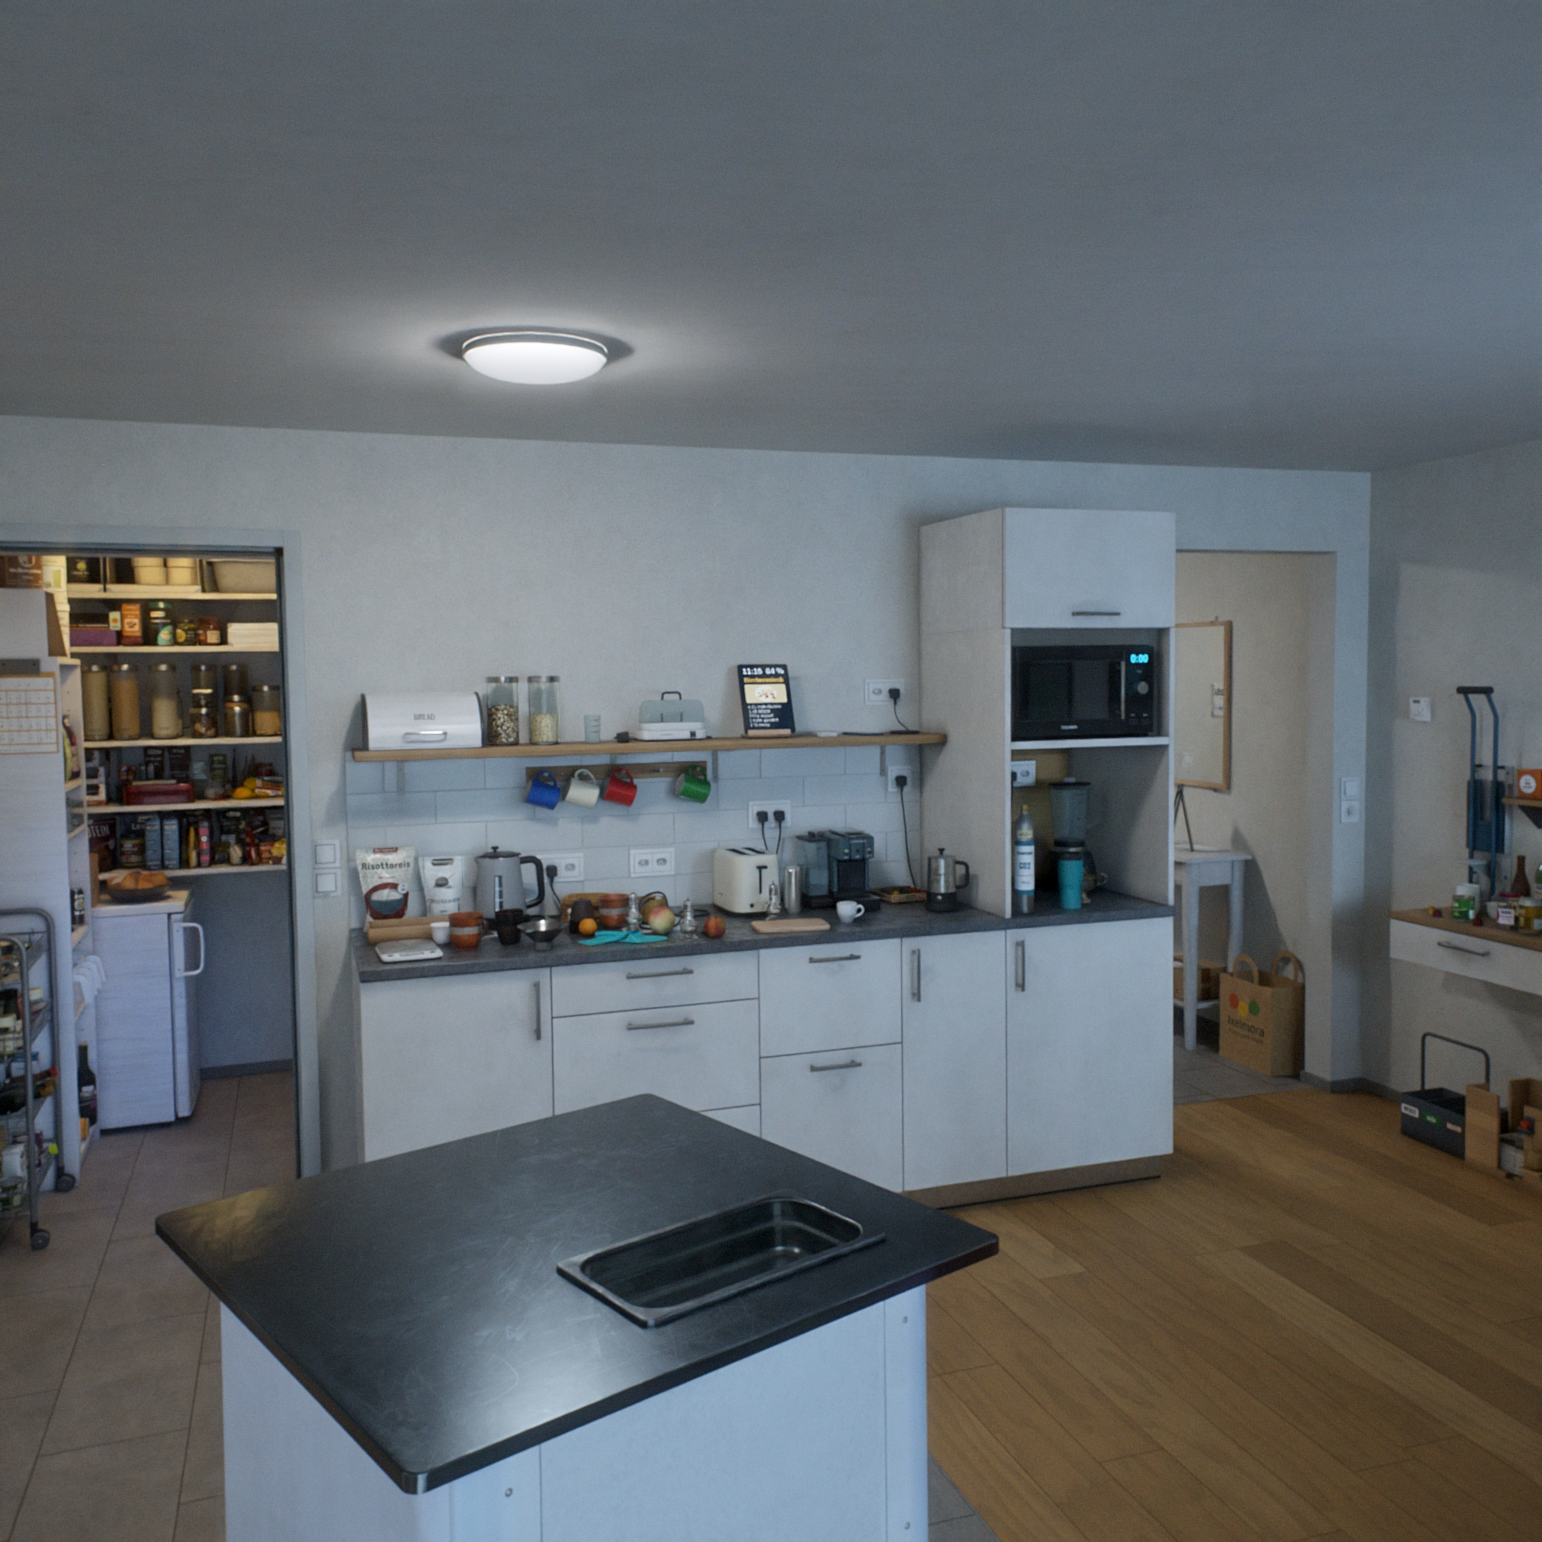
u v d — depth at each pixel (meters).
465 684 4.286
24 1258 4.080
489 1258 1.502
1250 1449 3.002
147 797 5.378
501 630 4.312
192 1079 5.296
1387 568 5.279
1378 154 2.002
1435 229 2.354
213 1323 3.643
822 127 1.859
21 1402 3.280
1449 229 2.356
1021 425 4.159
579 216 2.206
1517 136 1.950
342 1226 1.596
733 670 4.564
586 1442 1.257
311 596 4.127
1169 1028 4.459
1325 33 1.618
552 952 3.817
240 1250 1.537
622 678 4.445
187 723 5.739
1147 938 4.413
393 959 3.708
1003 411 3.927
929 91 1.751
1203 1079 5.632
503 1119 3.778
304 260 2.430
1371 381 3.607
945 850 4.626
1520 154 2.019
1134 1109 4.434
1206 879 6.024
